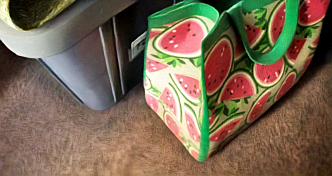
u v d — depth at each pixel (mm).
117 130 622
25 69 704
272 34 470
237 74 464
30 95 665
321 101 658
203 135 476
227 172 576
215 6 471
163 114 608
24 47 298
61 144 604
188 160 589
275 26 467
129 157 592
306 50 543
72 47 368
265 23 451
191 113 494
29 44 294
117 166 582
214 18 395
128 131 621
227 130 506
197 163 586
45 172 572
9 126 624
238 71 465
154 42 435
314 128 623
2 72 700
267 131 621
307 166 579
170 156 593
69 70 418
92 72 457
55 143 605
